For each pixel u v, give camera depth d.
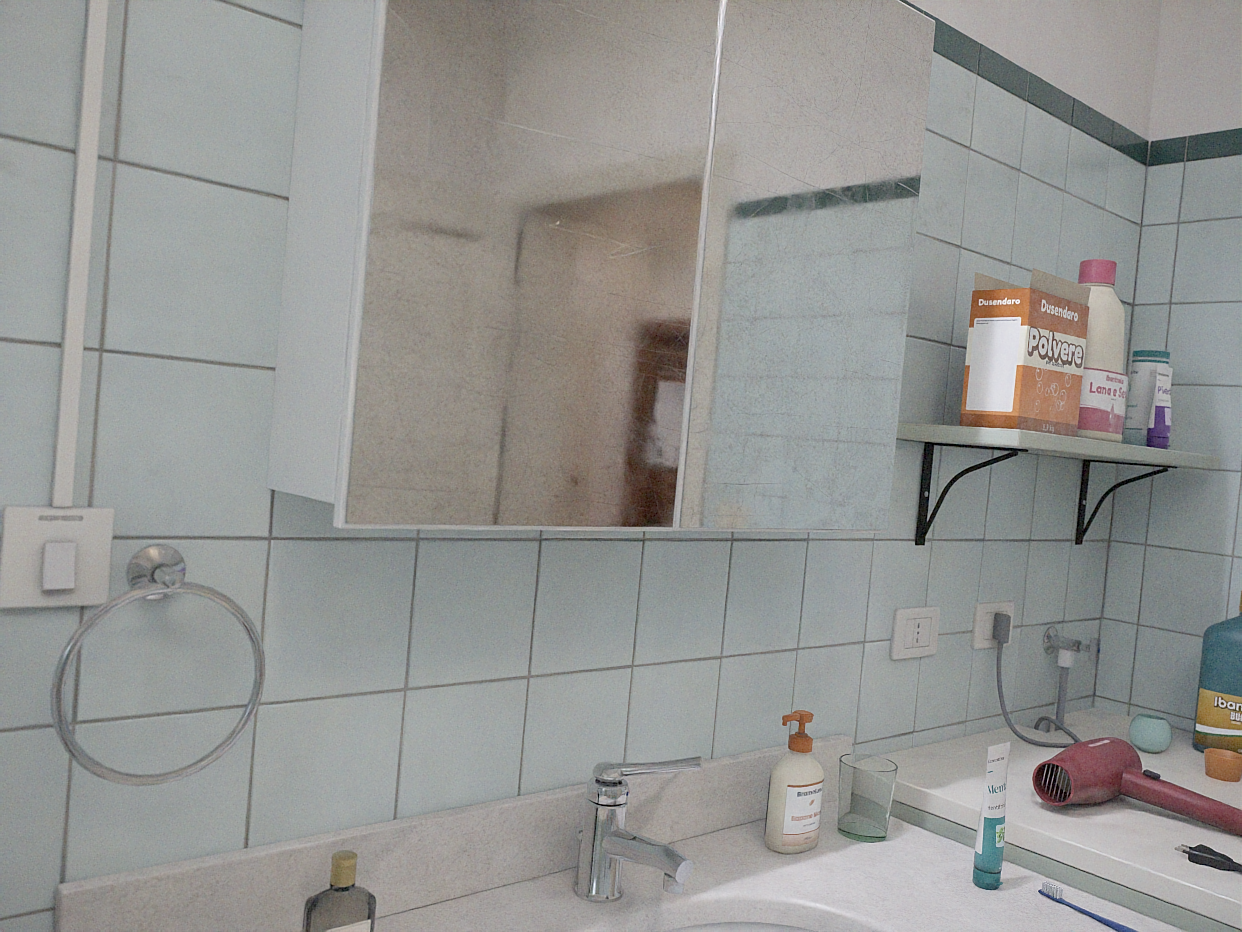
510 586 1.145
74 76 0.833
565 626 1.200
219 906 0.940
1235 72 1.951
